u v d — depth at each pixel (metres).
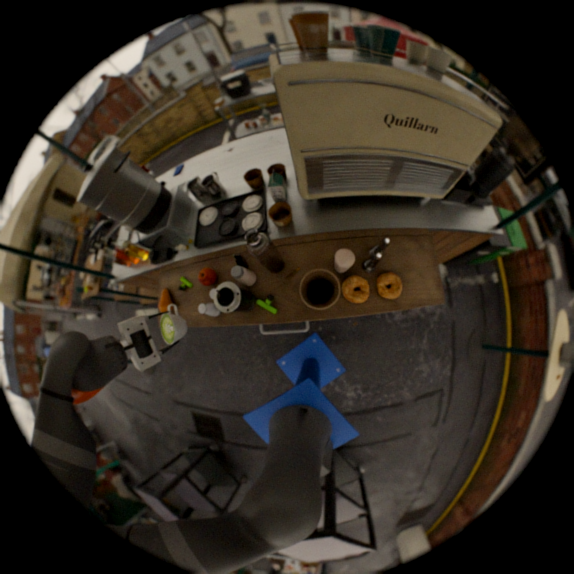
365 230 0.546
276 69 0.123
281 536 0.084
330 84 0.146
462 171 0.263
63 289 1.704
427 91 0.092
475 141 0.140
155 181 0.491
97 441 1.976
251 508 0.136
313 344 1.397
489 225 0.416
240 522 0.118
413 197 0.522
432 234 0.564
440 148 0.227
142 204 0.462
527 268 0.588
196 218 0.702
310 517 0.119
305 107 0.206
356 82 0.131
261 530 0.094
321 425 0.447
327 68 0.112
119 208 0.392
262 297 0.585
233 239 0.640
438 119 0.146
